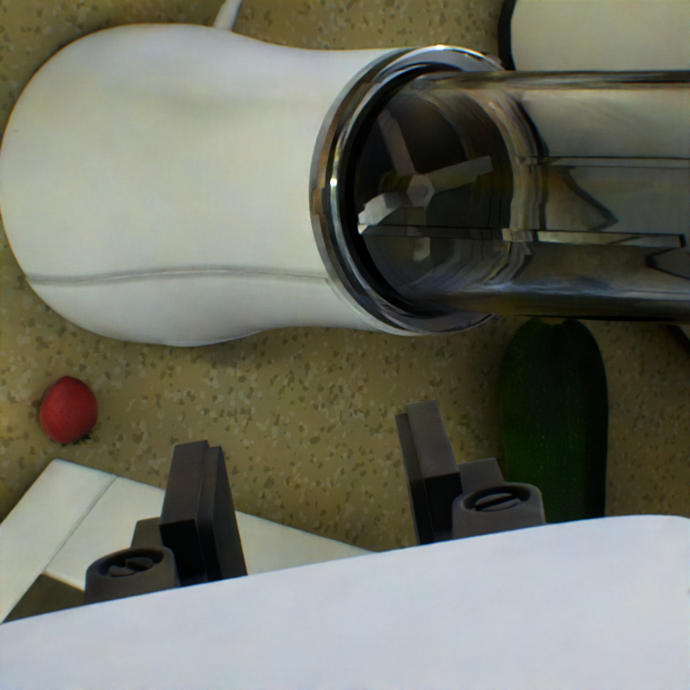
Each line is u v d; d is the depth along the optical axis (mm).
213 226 561
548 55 759
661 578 176
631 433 872
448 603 175
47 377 669
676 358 887
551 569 182
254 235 545
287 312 567
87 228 608
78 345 676
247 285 564
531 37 765
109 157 596
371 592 183
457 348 796
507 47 778
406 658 162
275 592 190
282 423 739
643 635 162
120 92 604
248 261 555
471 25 783
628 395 868
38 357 666
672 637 161
